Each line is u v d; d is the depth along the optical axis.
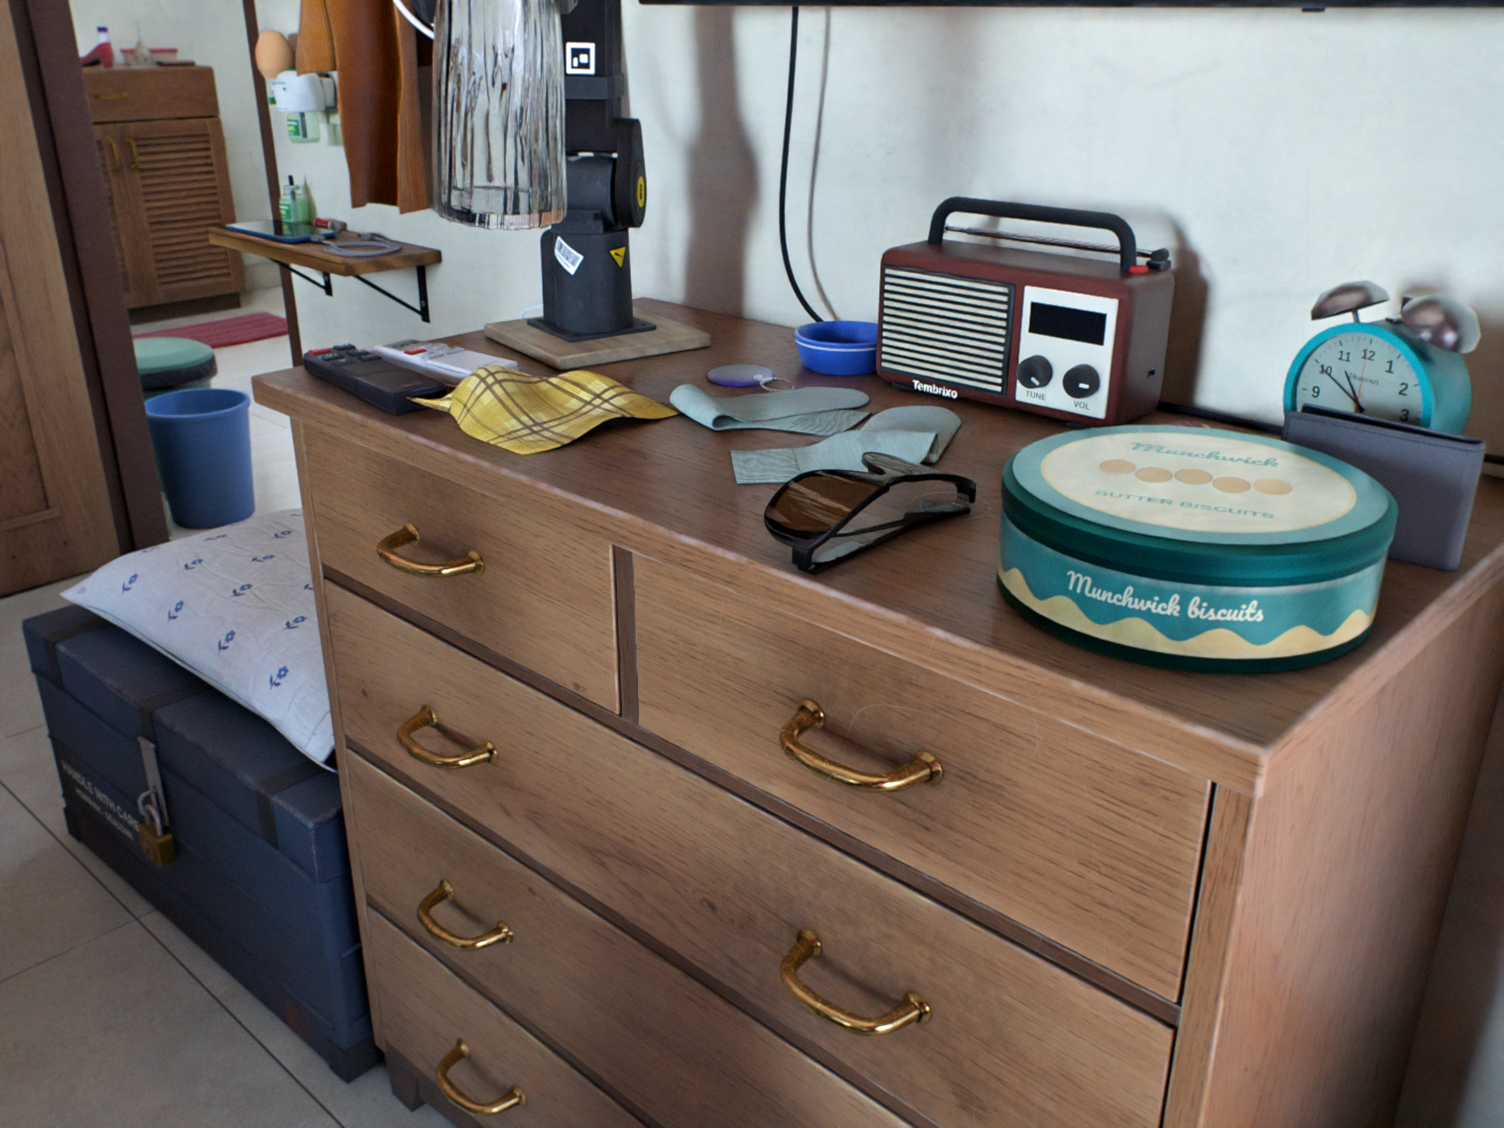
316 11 1.512
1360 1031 0.890
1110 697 0.609
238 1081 1.461
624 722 0.930
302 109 1.689
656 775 0.918
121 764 1.648
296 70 1.545
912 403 1.044
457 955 1.216
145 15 4.815
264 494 3.177
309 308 1.949
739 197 1.302
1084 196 1.049
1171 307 0.972
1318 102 0.911
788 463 0.901
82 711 1.689
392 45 1.595
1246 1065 0.706
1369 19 0.875
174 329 4.691
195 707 1.534
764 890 0.870
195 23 4.946
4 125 2.410
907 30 1.118
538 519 0.929
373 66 1.587
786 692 0.800
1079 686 0.620
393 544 1.033
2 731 2.155
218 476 2.927
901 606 0.696
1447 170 0.868
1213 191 0.977
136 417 2.753
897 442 0.908
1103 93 1.014
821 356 1.113
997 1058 0.763
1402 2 0.789
